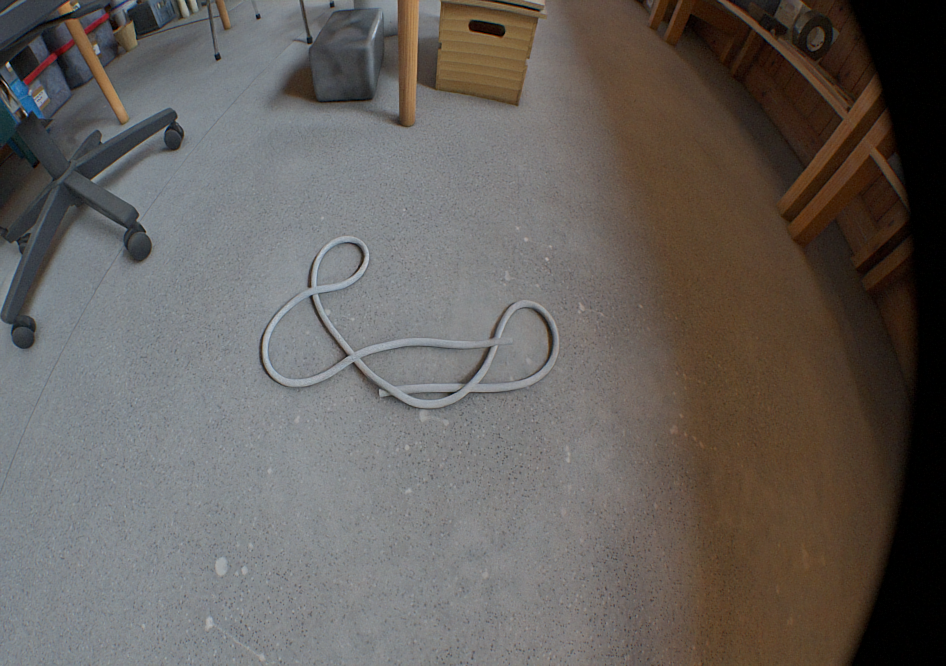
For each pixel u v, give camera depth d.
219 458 0.367
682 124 0.679
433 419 0.374
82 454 0.373
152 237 0.564
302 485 0.349
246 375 0.416
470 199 0.537
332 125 0.677
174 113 0.651
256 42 1.032
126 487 0.352
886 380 0.270
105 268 0.542
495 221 0.510
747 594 0.226
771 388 0.333
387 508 0.334
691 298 0.420
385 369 0.407
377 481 0.347
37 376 0.439
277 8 1.258
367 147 0.625
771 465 0.284
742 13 0.561
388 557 0.311
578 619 0.263
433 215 0.524
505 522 0.317
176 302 0.482
